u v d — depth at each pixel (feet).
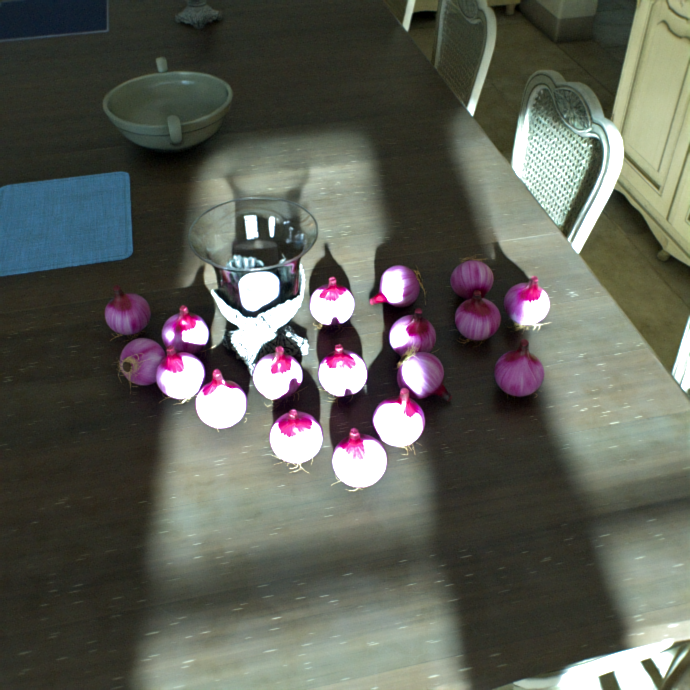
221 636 3.267
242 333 4.489
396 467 3.918
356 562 3.520
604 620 3.298
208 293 4.977
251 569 3.500
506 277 5.060
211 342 4.631
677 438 4.034
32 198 5.837
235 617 3.330
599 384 4.330
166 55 7.829
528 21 15.071
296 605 3.367
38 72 7.562
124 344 4.628
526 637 3.247
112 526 3.680
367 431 4.097
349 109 6.884
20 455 4.008
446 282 5.029
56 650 3.232
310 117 6.780
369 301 4.896
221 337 4.663
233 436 4.084
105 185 5.963
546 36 14.530
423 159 6.213
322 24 8.393
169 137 5.985
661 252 9.275
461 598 3.382
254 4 8.877
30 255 5.297
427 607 3.352
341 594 3.403
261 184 5.962
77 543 3.613
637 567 3.482
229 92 6.294
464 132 6.539
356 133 6.551
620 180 9.885
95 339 4.664
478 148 6.333
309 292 4.971
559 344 4.578
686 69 8.261
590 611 3.329
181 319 4.364
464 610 3.340
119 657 3.206
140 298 4.594
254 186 5.941
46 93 7.209
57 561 3.544
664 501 3.744
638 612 3.323
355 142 6.435
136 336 4.680
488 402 4.240
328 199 5.791
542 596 3.384
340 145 6.401
